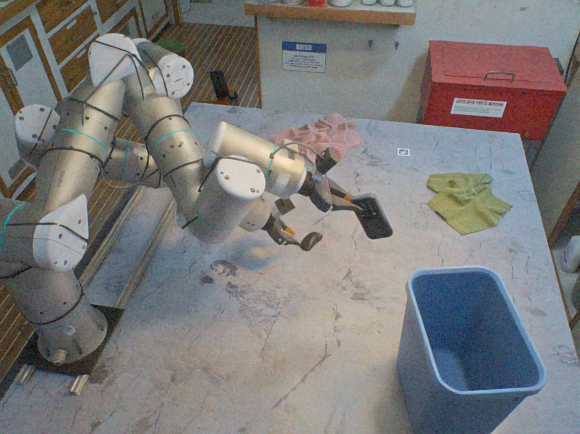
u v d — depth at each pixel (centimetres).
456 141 179.9
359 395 110.0
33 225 86.6
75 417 106.9
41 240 85.8
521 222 149.3
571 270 218.4
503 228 147.5
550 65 199.2
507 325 93.4
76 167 92.9
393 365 115.2
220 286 132.3
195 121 190.6
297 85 251.9
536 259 138.6
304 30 231.0
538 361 83.4
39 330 107.3
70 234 90.2
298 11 204.1
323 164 98.9
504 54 206.1
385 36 226.4
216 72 333.7
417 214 152.1
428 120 203.9
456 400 82.0
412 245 142.7
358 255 140.0
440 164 170.1
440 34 221.6
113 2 343.0
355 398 109.5
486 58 203.7
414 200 156.8
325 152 100.6
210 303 128.3
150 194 159.7
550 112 192.3
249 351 118.1
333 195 104.1
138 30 385.2
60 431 104.8
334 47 234.3
